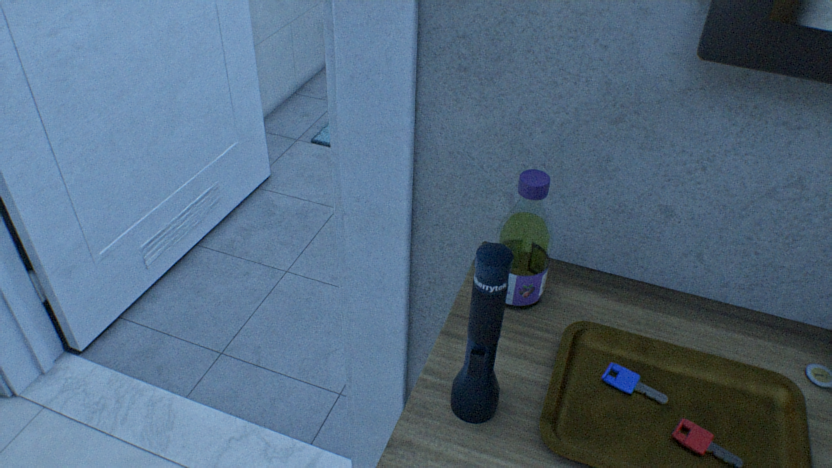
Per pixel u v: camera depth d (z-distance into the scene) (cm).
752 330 59.2
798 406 50.3
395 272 74.7
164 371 154.9
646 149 56.3
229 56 181.6
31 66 123.2
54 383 150.2
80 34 132.3
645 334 58.5
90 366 154.6
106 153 148.2
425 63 59.1
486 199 65.7
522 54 55.2
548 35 53.4
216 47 175.1
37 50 123.7
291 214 205.2
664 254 61.9
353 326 83.4
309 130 246.8
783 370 55.5
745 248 58.4
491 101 59.0
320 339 164.6
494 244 42.4
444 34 56.7
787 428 49.8
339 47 59.7
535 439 49.6
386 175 66.7
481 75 57.8
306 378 154.8
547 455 48.5
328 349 162.1
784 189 53.8
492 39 55.4
